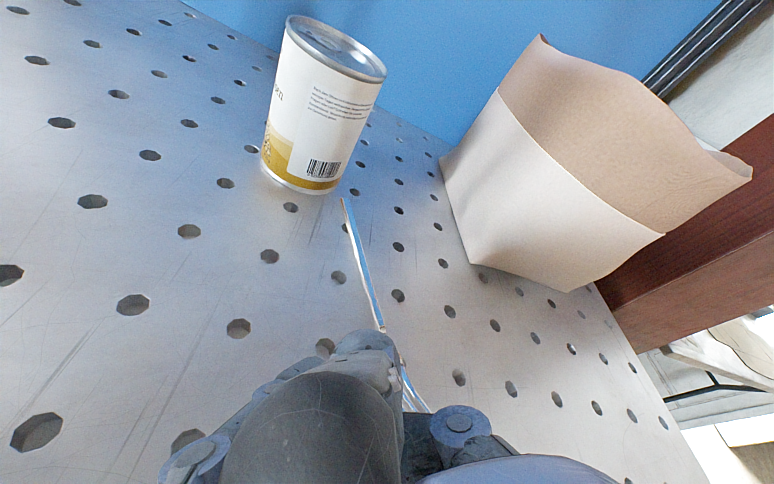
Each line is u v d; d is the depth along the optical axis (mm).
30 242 140
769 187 359
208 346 148
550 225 250
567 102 231
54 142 177
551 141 241
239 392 141
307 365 128
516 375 234
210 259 177
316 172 240
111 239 158
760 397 1347
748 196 373
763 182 365
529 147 259
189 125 249
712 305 456
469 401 199
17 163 160
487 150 312
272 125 223
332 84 190
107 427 114
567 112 230
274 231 213
